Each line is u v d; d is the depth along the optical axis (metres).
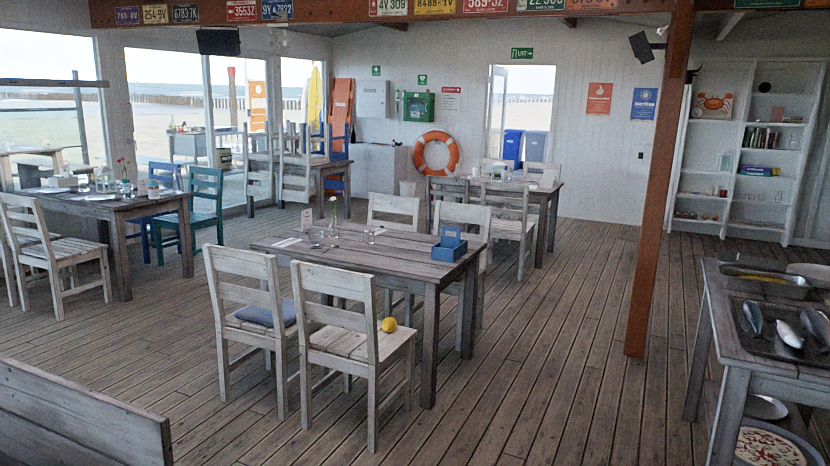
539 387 3.134
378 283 2.865
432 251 2.923
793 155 6.233
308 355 2.575
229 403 2.887
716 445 1.770
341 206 7.765
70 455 1.577
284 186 7.876
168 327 3.760
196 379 3.109
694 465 2.506
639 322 3.465
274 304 2.563
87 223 5.213
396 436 2.653
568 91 7.125
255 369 3.240
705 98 6.452
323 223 3.646
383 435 2.657
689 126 6.617
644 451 2.596
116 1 4.781
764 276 2.306
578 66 7.005
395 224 4.012
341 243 3.193
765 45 6.116
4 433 1.720
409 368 2.787
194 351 3.435
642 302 3.429
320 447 2.556
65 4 4.754
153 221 5.054
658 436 2.714
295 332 2.714
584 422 2.810
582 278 5.018
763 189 6.433
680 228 6.914
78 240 4.142
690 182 6.749
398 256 2.976
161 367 3.230
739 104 6.347
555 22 7.007
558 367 3.370
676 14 3.006
